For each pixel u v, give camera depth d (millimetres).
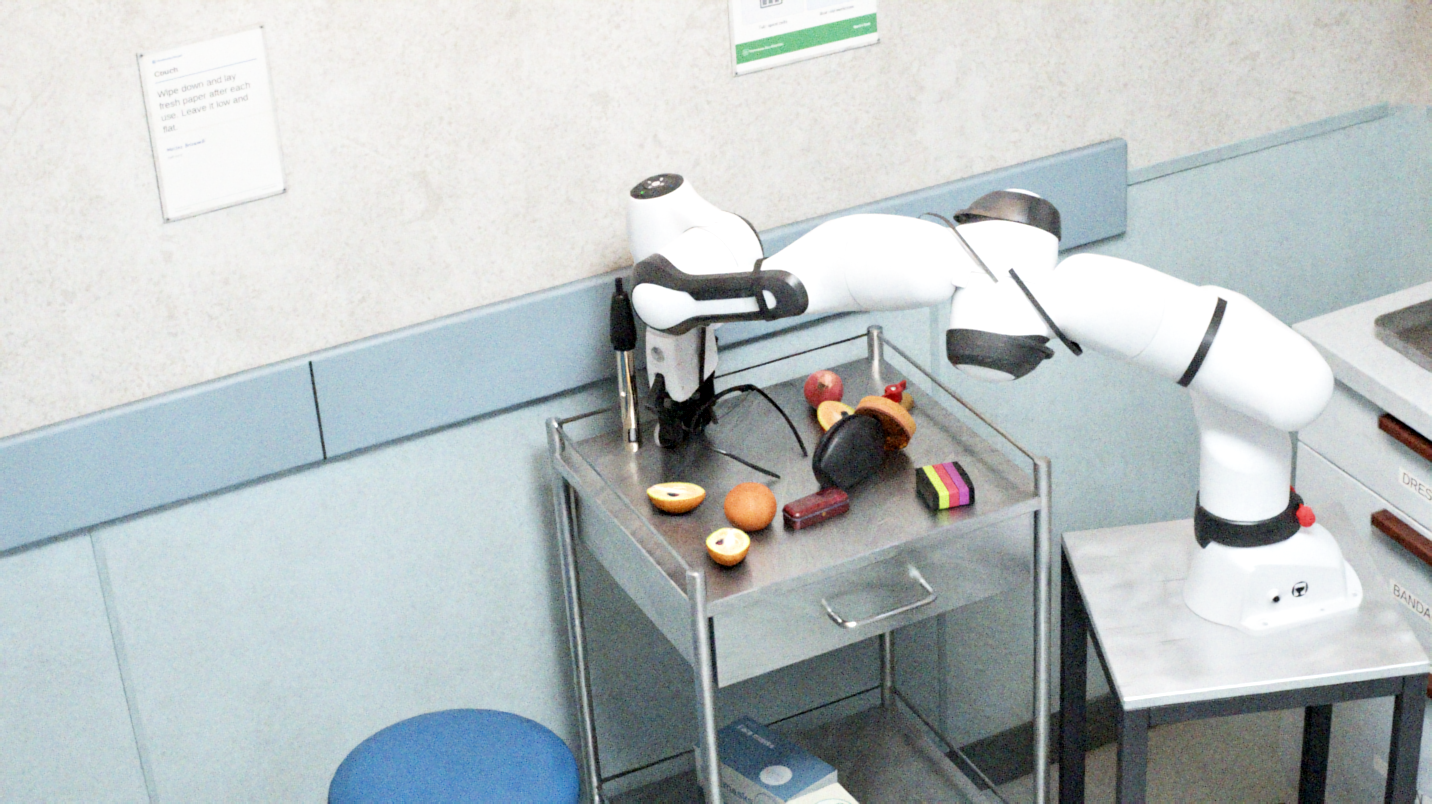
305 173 3104
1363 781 3616
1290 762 3790
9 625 3171
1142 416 3886
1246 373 2870
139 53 2939
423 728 3343
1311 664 2988
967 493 3131
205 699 3348
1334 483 3498
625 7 3207
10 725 3230
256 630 3340
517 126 3209
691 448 3309
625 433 3305
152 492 3163
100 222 3008
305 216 3128
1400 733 3020
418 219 3200
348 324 3217
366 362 3225
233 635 3327
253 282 3133
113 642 3250
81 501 3123
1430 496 3297
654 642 3643
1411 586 3388
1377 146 3880
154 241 3050
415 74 3116
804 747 3694
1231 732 4145
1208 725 4167
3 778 3256
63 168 2959
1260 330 2881
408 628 3446
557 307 3318
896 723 3731
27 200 2954
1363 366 3341
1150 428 3904
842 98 3408
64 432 3075
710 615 2992
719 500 3189
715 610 2993
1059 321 2818
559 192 3275
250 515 3265
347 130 3106
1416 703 3000
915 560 3109
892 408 3213
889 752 3669
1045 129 3579
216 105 3010
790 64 3350
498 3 3126
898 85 3439
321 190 3124
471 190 3217
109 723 3296
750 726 3604
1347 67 3786
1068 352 3766
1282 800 3974
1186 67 3647
